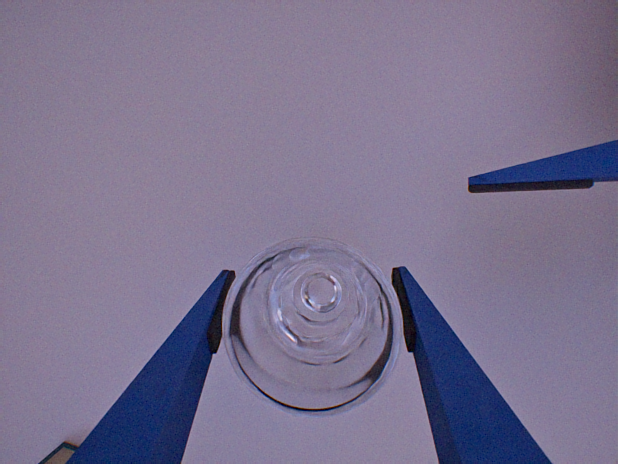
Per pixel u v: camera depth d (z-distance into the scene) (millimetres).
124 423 84
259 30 269
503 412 82
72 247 292
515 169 115
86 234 290
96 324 294
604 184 253
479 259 264
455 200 263
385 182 267
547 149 255
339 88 266
